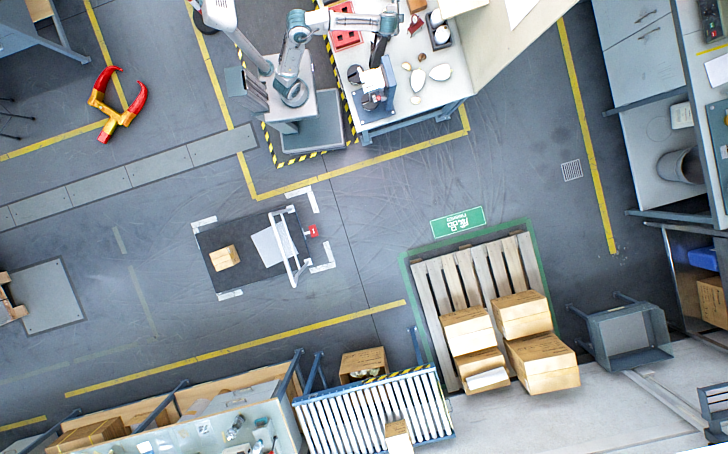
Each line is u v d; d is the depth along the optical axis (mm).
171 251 3040
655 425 2114
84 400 3276
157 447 2385
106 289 3121
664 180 2593
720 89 1903
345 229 2928
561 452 2101
